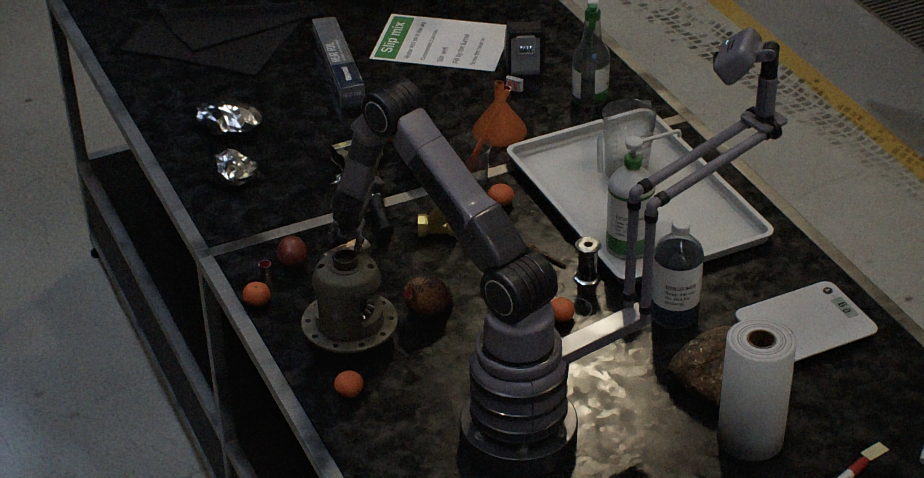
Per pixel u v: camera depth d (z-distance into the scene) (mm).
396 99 2847
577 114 3868
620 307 3335
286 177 3695
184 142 3806
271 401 3881
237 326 3312
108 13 4257
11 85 5548
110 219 4431
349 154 2996
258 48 4107
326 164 3731
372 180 3061
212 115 3808
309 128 3842
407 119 2850
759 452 2984
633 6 5876
